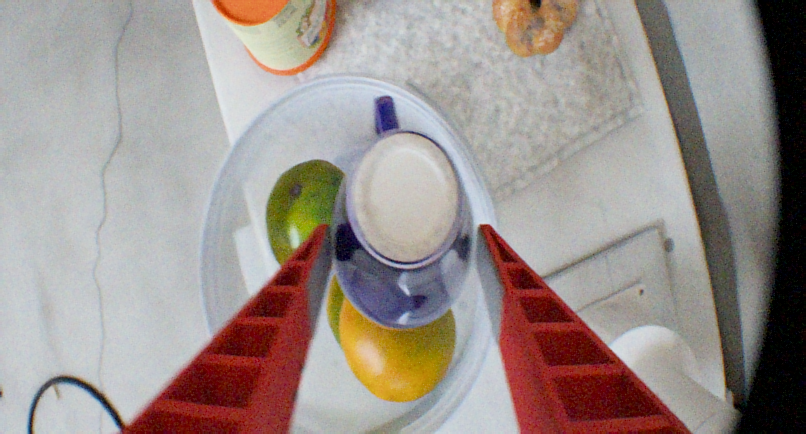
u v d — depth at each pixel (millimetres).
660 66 517
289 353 94
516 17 373
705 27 408
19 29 1463
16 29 1466
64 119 1427
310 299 113
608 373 74
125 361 1394
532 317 102
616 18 389
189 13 1355
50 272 1439
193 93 1353
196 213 1352
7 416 1488
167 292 1368
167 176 1367
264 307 109
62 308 1432
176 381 80
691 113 478
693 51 442
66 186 1426
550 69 394
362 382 237
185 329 1360
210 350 89
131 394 1392
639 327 302
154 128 1373
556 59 393
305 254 132
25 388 1467
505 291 104
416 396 228
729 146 420
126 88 1389
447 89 408
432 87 410
